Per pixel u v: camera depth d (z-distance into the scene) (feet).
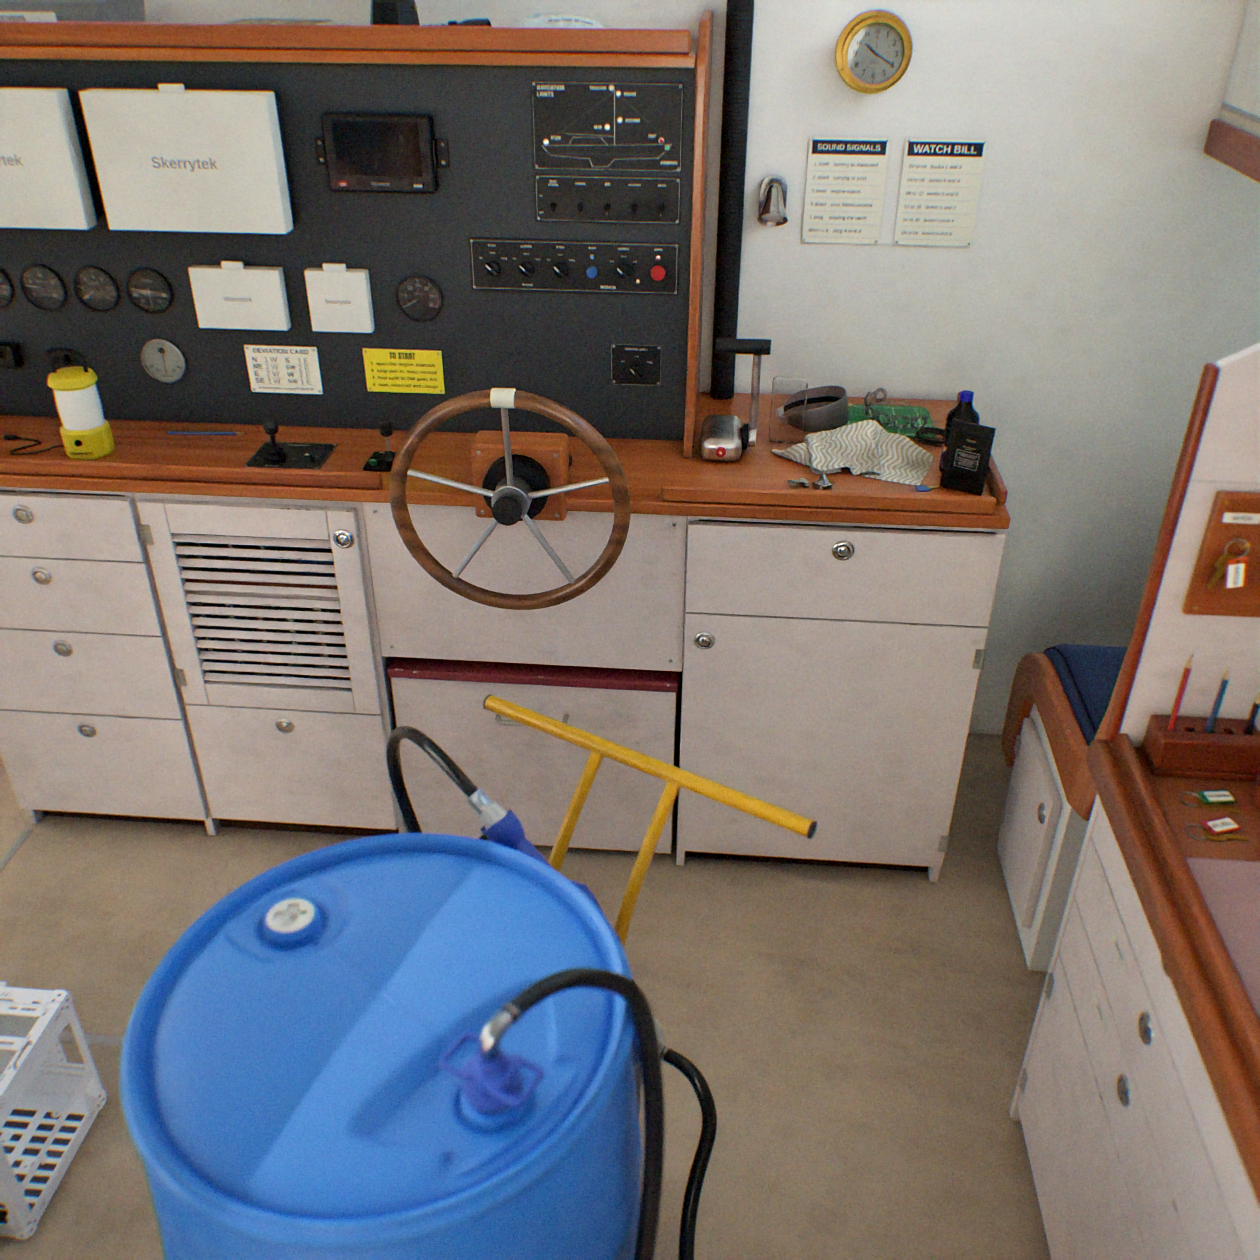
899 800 8.102
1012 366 8.399
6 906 8.309
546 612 7.633
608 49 6.624
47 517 7.522
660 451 7.721
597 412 7.819
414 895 4.280
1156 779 5.207
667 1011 7.535
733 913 8.272
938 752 7.860
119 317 7.771
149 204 7.110
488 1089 3.457
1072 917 5.916
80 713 8.377
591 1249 3.826
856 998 7.630
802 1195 6.459
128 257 7.552
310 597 7.847
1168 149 7.570
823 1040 7.345
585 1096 3.581
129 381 8.006
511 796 8.498
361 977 3.948
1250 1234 3.884
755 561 7.229
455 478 7.346
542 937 4.123
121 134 6.909
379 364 7.770
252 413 8.049
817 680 7.645
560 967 4.009
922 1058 7.232
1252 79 6.976
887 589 7.248
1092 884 5.637
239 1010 3.832
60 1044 7.302
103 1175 6.549
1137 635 5.103
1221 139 7.270
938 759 7.890
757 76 7.562
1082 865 5.810
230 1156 3.418
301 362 7.812
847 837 8.318
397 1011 3.825
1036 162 7.681
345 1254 3.303
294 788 8.545
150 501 7.414
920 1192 6.477
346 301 7.486
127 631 7.939
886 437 7.614
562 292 7.409
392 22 7.132
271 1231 3.238
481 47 6.678
